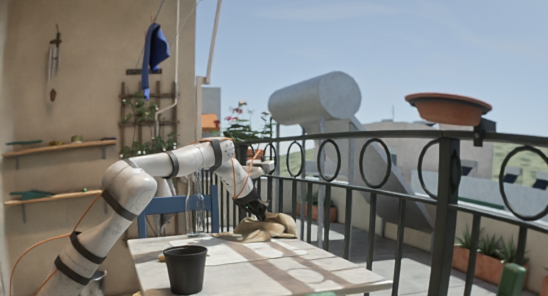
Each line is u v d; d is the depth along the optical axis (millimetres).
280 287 799
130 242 1234
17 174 2430
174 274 741
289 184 7030
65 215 2646
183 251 798
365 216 5556
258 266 949
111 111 2525
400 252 842
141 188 789
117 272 2903
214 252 1076
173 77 2584
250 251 1086
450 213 673
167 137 2718
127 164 800
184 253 799
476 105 452
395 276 861
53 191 2564
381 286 833
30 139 2386
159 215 2074
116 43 2360
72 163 2550
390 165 828
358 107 3366
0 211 2463
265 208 1200
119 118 2561
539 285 2917
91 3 2179
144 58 1517
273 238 1270
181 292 753
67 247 815
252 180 1191
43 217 2593
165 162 895
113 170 789
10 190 2446
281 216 1280
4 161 2365
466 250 3496
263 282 830
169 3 2366
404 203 807
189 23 2471
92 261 824
